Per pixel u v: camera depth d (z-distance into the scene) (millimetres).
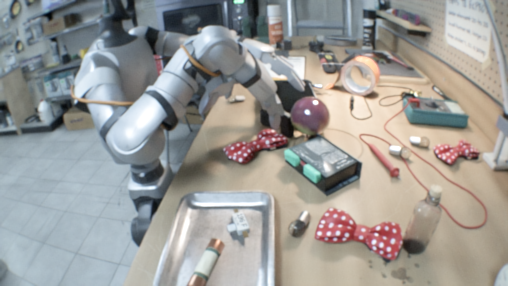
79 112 2833
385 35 1343
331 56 1086
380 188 448
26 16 2553
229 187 484
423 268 303
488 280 252
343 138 589
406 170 479
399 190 437
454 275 279
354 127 626
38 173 2198
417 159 504
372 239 335
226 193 437
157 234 400
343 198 438
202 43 405
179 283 322
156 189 721
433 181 444
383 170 487
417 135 578
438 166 477
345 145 566
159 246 380
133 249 1481
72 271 1313
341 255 346
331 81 886
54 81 2623
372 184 458
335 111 700
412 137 543
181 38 709
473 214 359
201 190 482
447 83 752
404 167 487
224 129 658
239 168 528
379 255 336
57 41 2764
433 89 796
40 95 3168
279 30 1276
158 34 699
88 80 428
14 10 2416
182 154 2300
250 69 448
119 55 517
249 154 542
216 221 413
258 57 542
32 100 3227
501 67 374
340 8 2344
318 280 318
